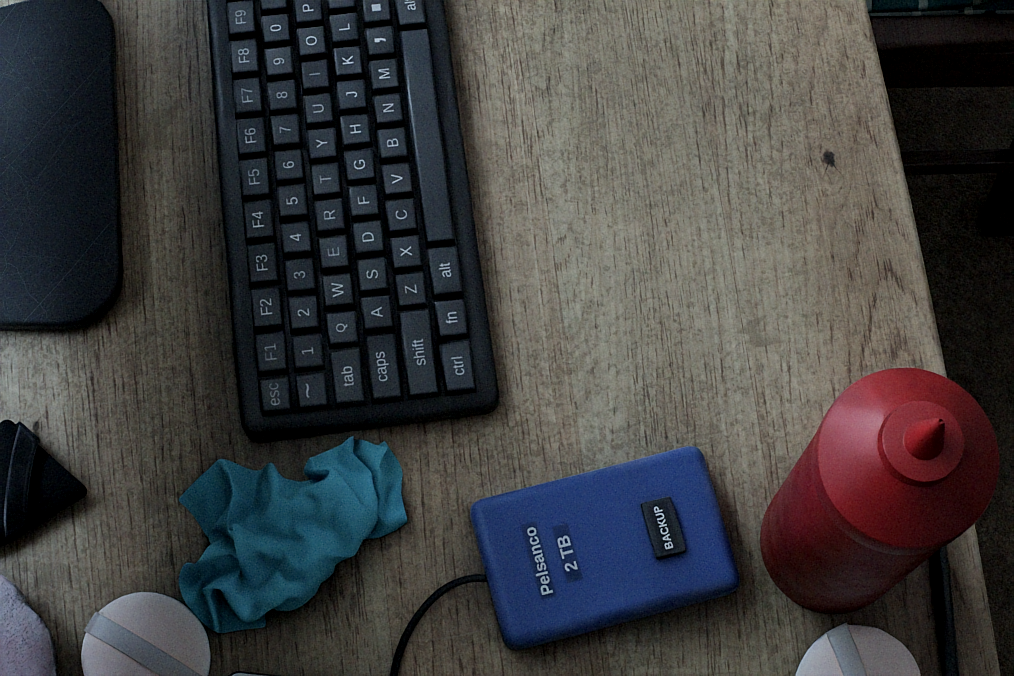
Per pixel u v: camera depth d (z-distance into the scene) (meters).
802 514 0.773
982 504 0.711
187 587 0.877
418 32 0.965
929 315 0.934
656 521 0.871
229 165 0.940
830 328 0.932
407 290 0.916
